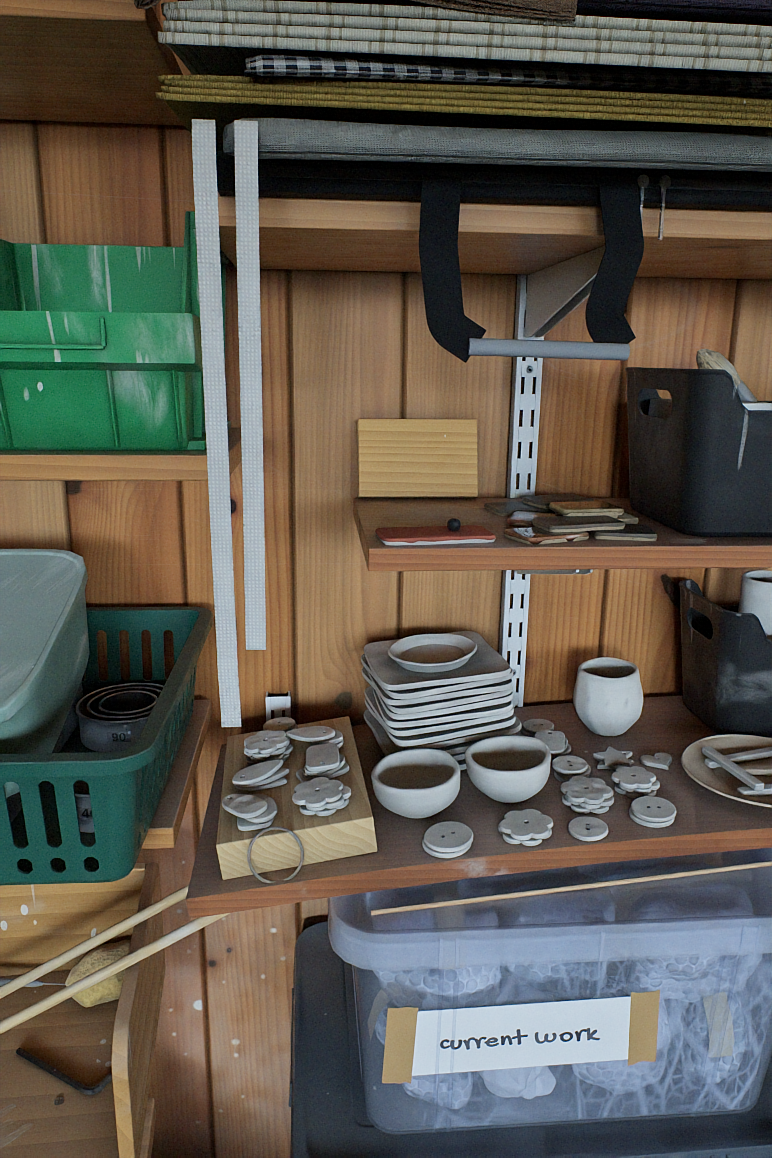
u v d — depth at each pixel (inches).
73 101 26.80
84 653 28.27
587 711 32.55
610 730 32.59
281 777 29.10
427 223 20.18
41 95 26.22
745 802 27.98
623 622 36.39
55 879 22.39
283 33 17.47
